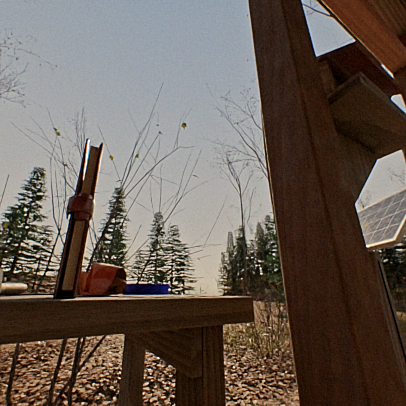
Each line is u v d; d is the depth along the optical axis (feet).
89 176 1.051
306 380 0.935
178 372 1.175
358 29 3.623
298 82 1.267
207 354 1.033
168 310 0.911
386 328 0.944
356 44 1.496
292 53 1.349
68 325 0.730
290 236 1.125
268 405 6.703
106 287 1.259
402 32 4.401
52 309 0.721
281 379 9.239
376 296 0.981
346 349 0.831
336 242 0.947
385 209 5.316
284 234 1.159
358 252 1.017
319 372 0.897
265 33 1.613
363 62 1.630
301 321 0.998
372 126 1.579
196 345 1.019
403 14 4.135
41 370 8.907
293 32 1.443
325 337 0.901
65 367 9.092
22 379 8.082
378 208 5.670
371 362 0.821
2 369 8.784
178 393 1.139
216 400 0.991
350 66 1.710
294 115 1.243
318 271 0.972
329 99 1.407
